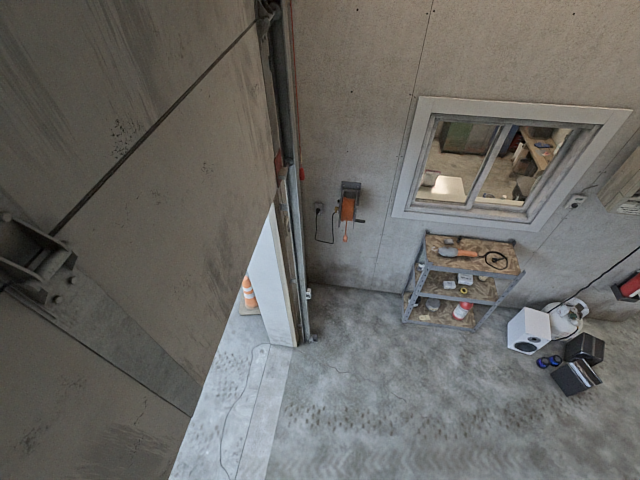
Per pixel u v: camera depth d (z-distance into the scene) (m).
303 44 1.622
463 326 2.937
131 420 0.552
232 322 3.062
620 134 1.719
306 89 1.796
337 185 2.293
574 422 2.491
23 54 0.309
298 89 1.803
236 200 0.913
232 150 0.845
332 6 1.480
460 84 1.651
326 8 1.490
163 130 0.548
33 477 0.380
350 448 2.386
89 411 0.455
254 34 0.904
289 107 1.184
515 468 2.301
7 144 0.307
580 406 2.565
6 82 0.298
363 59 1.632
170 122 0.565
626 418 2.507
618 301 2.804
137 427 0.571
